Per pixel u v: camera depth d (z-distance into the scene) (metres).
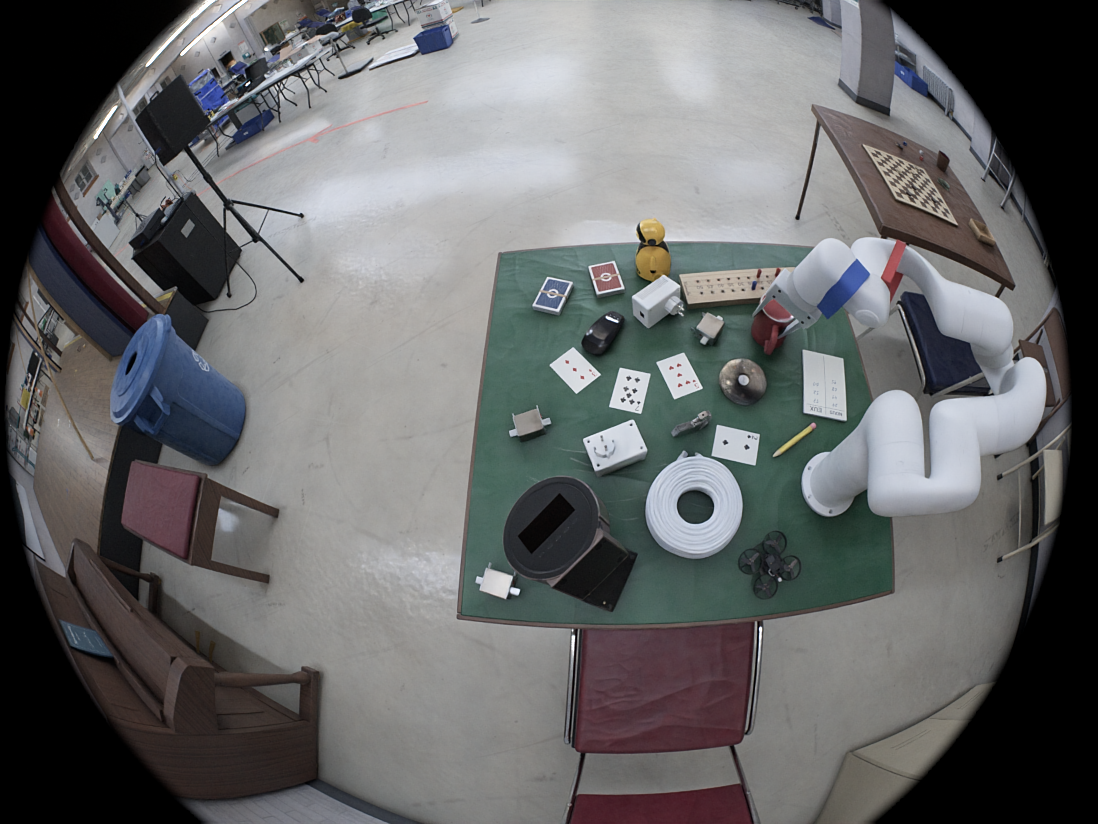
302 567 1.594
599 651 0.897
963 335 0.382
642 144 2.310
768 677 1.120
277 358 2.120
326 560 1.591
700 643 0.857
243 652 1.457
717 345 0.872
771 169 2.065
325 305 2.201
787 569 0.653
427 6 3.591
